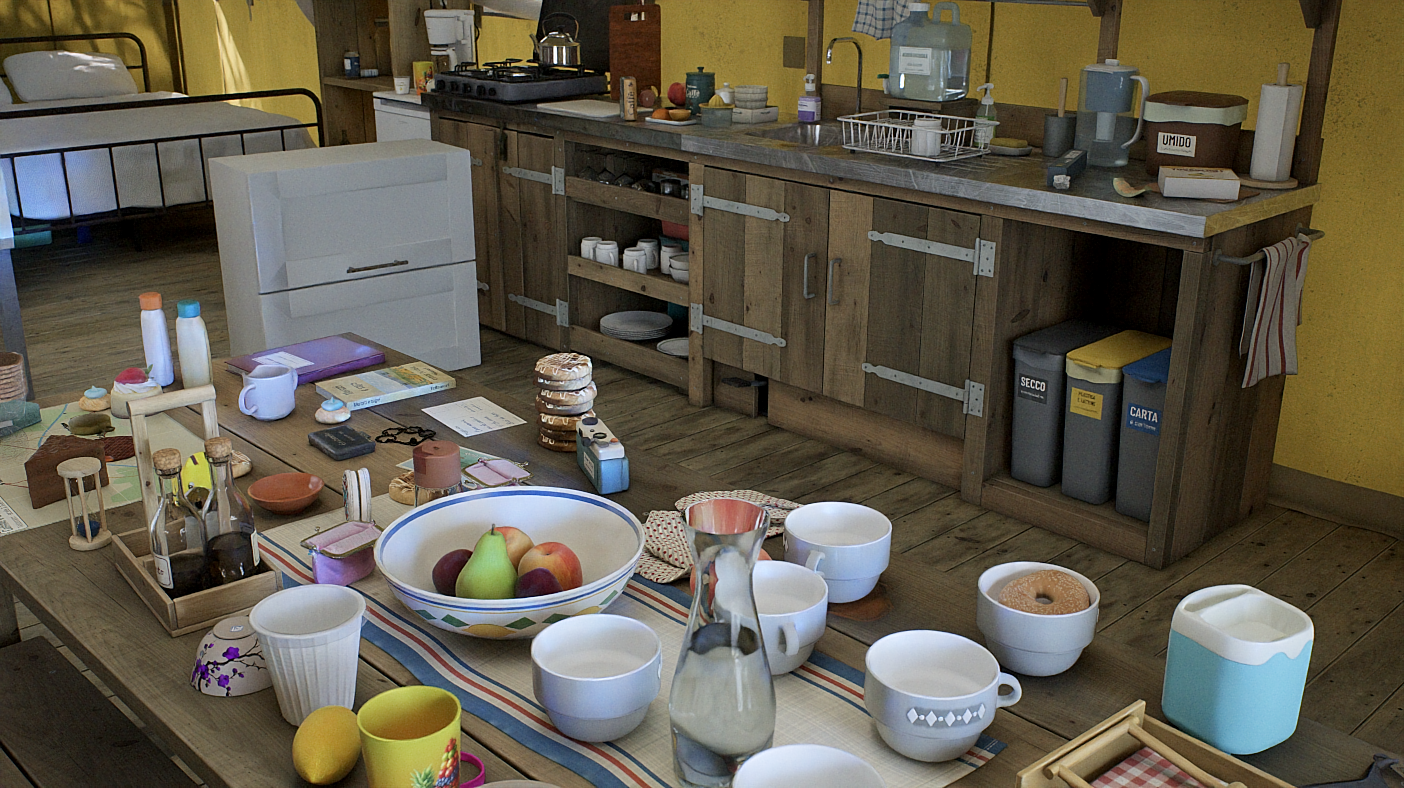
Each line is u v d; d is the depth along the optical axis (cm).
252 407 202.5
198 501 154.8
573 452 193.3
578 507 156.8
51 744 177.7
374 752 103.7
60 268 609.9
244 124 636.7
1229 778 115.2
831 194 375.9
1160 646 293.0
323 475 184.8
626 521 151.4
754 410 426.9
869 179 361.0
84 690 190.3
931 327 361.2
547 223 474.2
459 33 549.2
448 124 504.6
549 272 480.0
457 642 141.6
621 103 437.6
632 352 456.4
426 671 136.0
